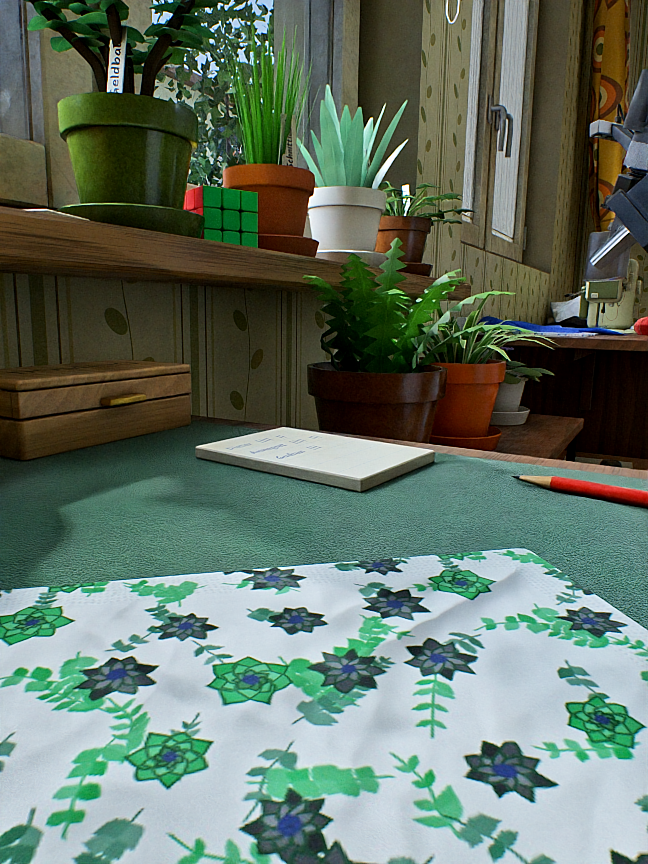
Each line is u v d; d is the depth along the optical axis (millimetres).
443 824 95
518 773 106
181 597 169
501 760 109
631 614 166
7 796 98
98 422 356
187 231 496
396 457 315
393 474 298
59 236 364
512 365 1070
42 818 94
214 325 649
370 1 1069
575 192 2582
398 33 1055
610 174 2340
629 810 98
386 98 1083
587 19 2428
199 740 113
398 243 627
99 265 392
